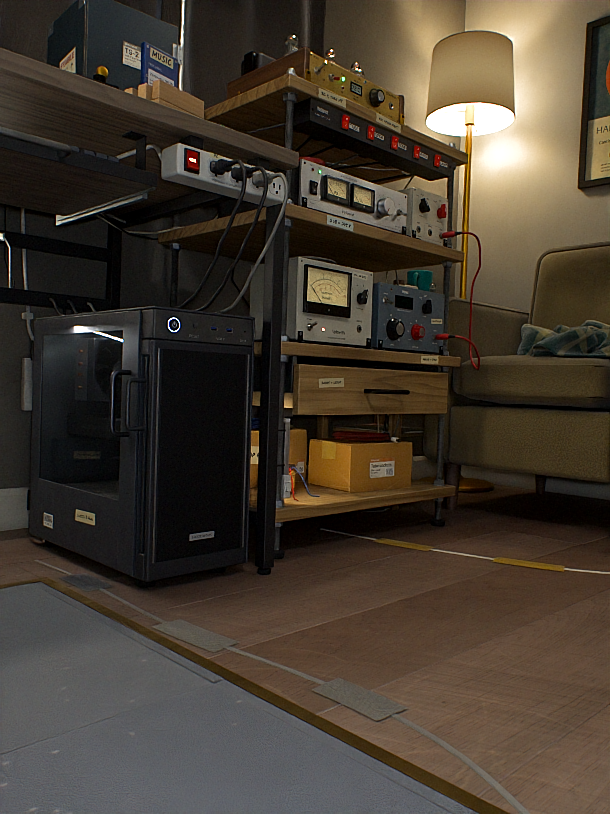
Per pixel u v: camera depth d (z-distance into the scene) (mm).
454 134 2566
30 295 1484
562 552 1495
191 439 1146
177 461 1129
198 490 1160
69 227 1611
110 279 1630
